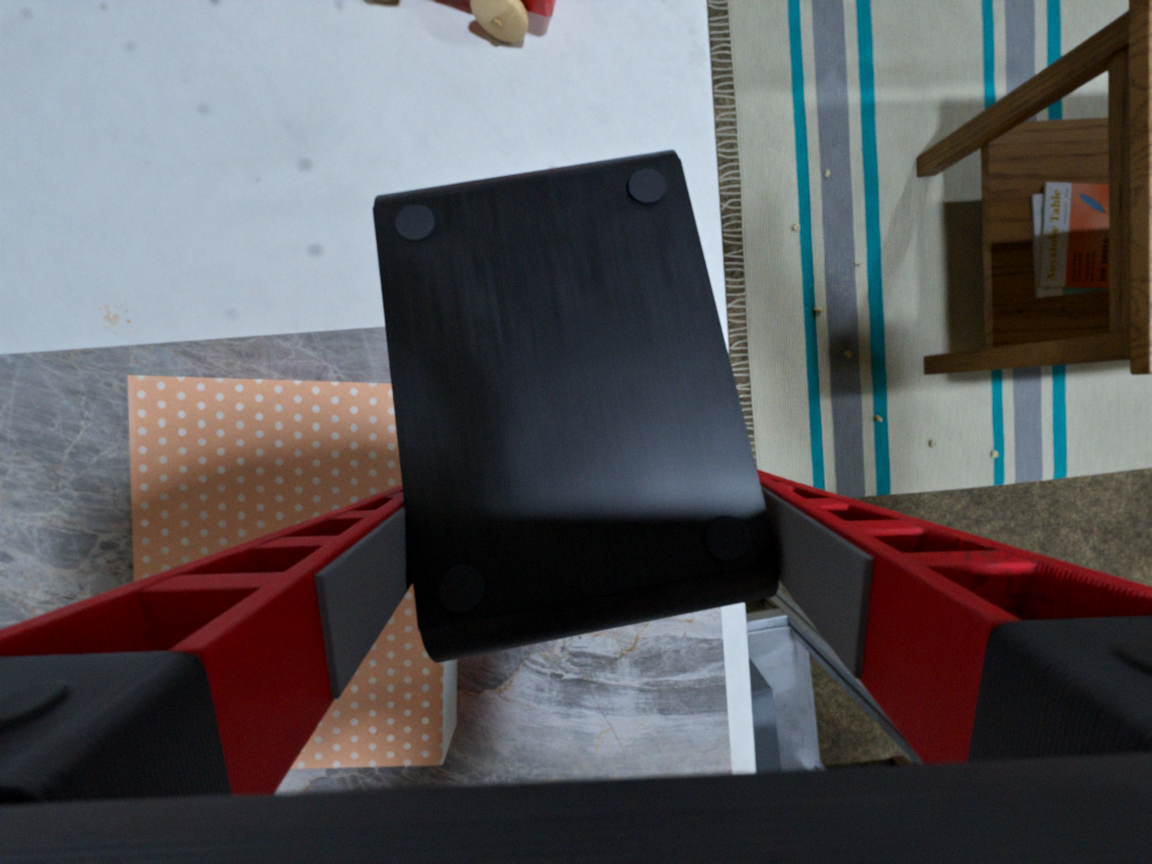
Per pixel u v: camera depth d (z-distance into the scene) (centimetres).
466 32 24.2
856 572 5.9
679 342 8.6
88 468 24.2
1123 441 110.7
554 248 9.0
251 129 23.8
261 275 24.3
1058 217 91.4
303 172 24.1
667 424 8.4
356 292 24.7
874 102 101.5
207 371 24.3
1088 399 109.4
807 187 101.6
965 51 102.1
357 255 24.6
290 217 24.2
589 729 27.0
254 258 24.2
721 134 99.9
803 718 94.0
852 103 101.2
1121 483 111.9
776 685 93.1
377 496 8.7
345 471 22.1
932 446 106.6
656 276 8.9
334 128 24.1
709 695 27.3
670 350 8.6
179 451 21.6
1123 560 113.2
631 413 8.4
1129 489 112.1
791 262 102.5
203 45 23.4
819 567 6.8
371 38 23.9
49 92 23.1
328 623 5.6
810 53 99.9
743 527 8.0
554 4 22.9
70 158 23.3
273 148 24.0
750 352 103.2
